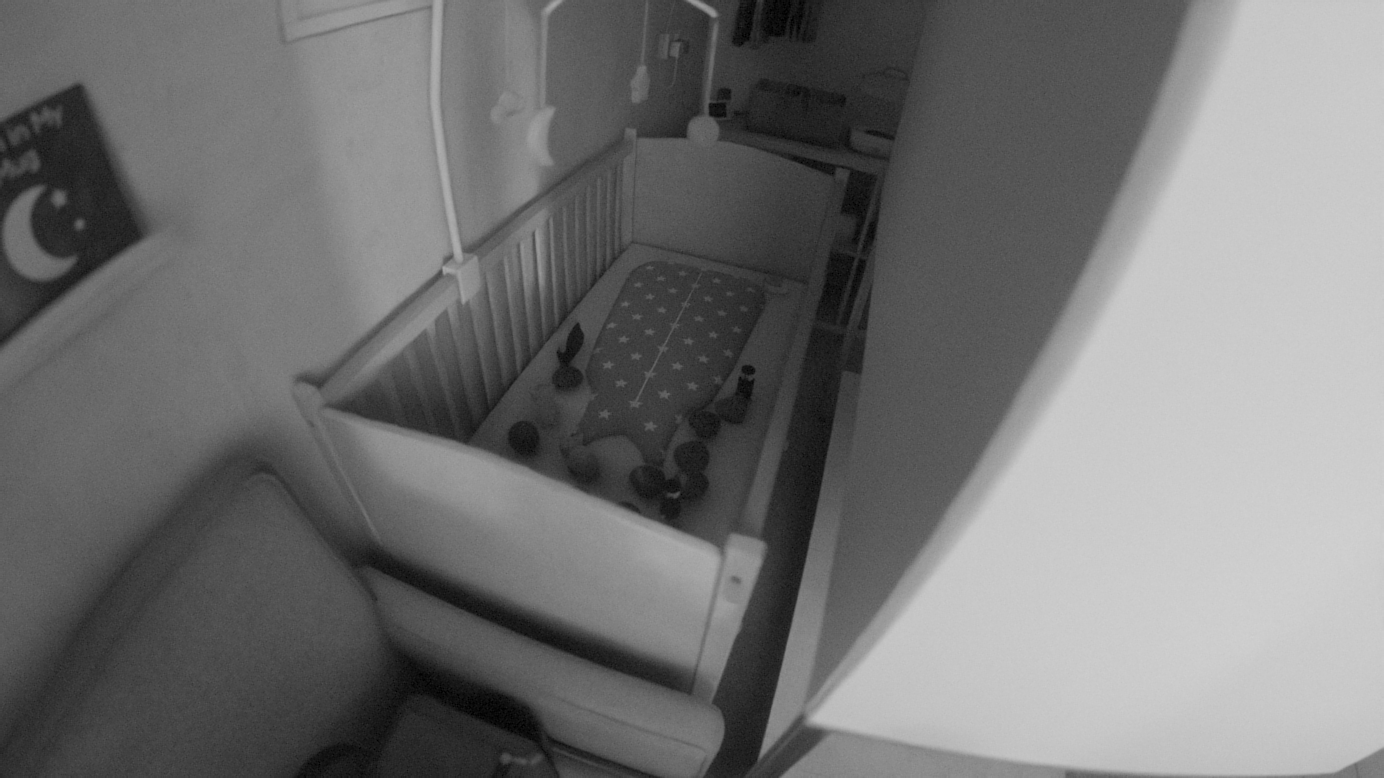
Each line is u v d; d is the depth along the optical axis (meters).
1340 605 0.222
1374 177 0.109
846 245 2.266
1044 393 0.211
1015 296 0.257
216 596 0.443
